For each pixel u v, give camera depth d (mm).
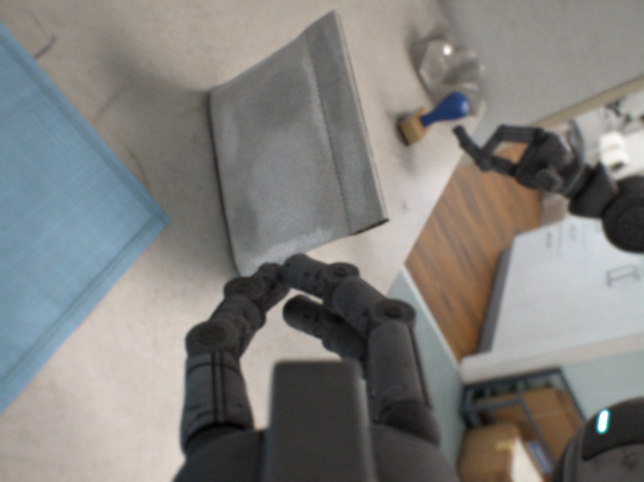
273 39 409
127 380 224
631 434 354
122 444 214
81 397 207
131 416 220
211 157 310
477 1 857
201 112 316
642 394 2371
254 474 96
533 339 2680
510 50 870
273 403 82
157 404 232
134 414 222
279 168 281
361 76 520
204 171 301
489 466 2245
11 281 199
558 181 470
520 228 4551
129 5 296
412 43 684
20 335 195
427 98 661
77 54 257
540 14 834
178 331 252
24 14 241
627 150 5657
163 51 306
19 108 223
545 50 853
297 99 282
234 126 301
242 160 295
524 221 4740
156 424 228
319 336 165
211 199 299
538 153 515
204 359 133
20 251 205
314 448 75
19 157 216
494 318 3167
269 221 280
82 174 237
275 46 408
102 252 233
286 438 76
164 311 250
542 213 5368
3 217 204
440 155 632
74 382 206
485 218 3853
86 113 250
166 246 263
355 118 262
